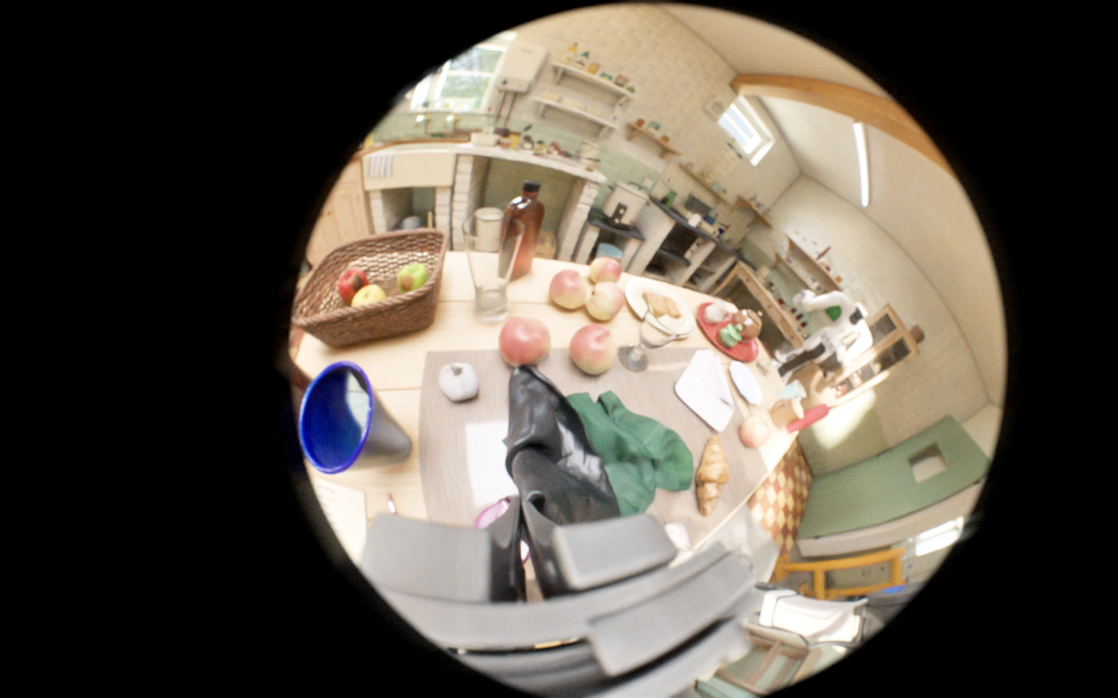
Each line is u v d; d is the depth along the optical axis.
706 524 0.285
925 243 0.579
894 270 1.126
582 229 1.660
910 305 1.034
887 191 0.640
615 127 0.945
